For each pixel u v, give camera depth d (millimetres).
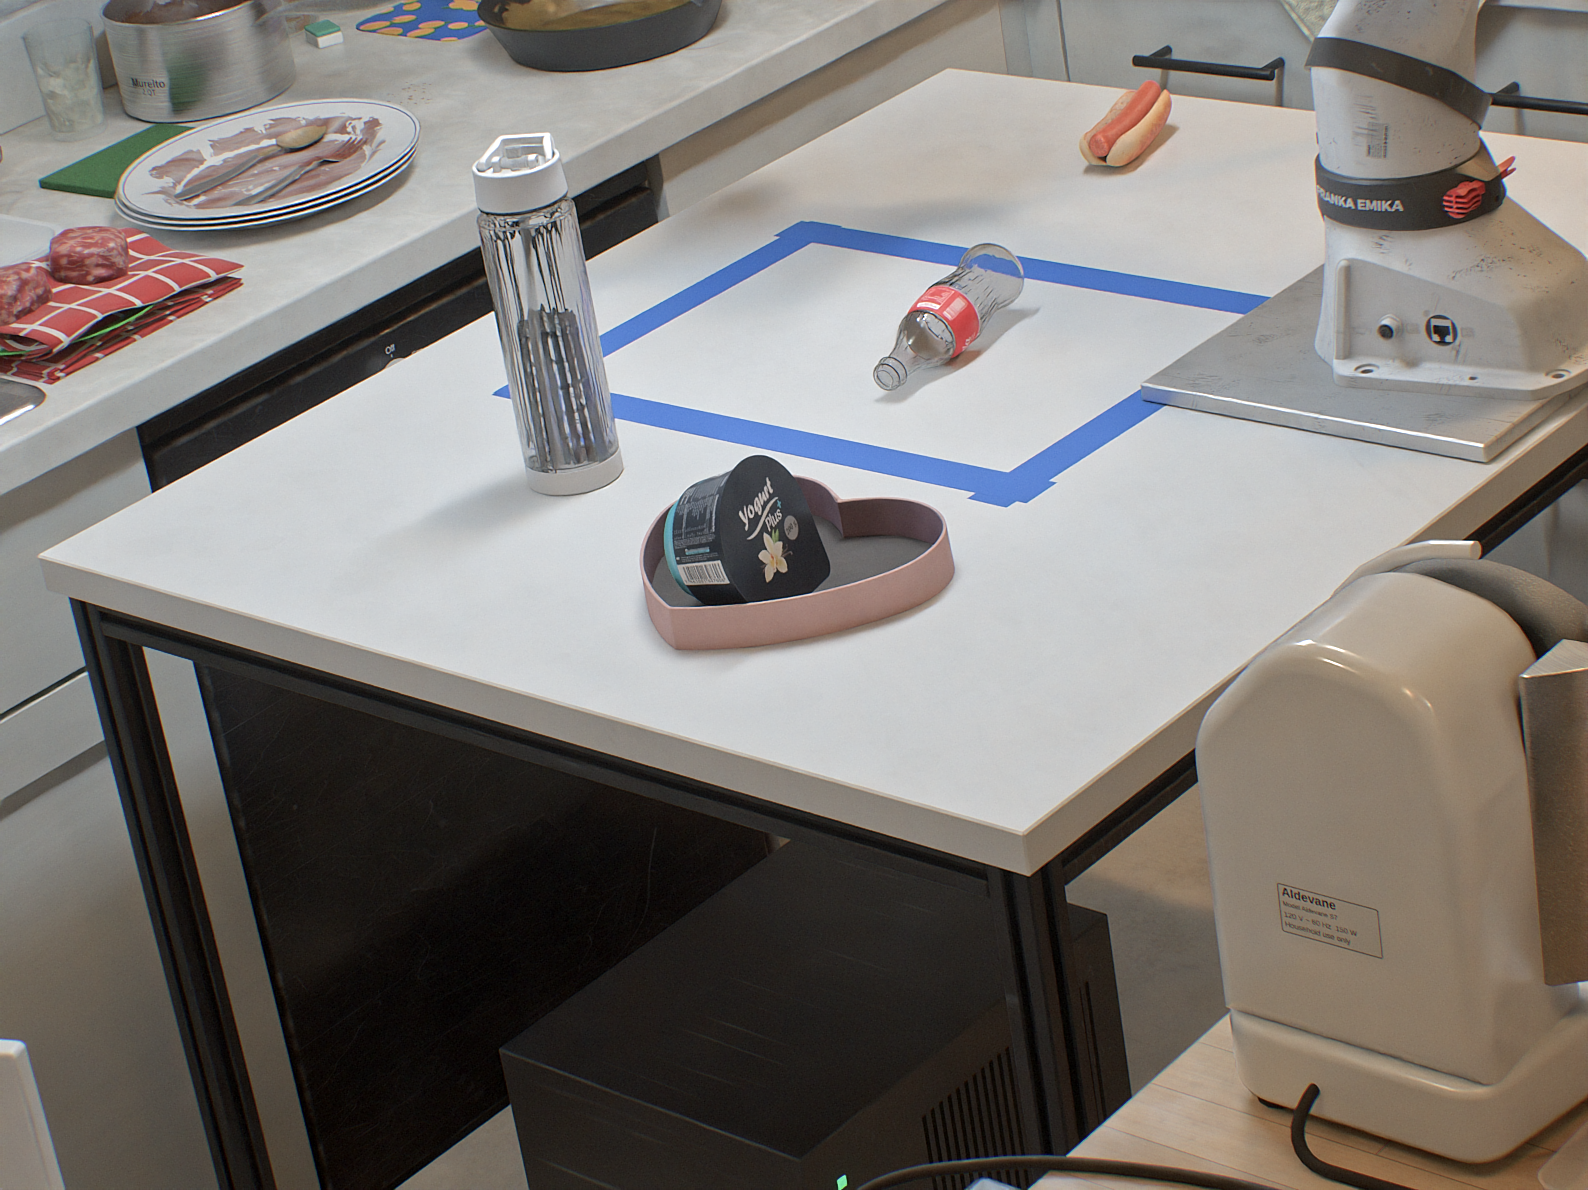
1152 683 2306
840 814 2266
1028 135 3246
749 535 2437
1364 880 1691
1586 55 3315
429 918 3288
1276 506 2504
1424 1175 1730
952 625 2419
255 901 3136
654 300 3026
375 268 3085
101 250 3018
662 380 2870
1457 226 2587
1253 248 2928
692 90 3347
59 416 2866
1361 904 1697
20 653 2893
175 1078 3096
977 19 3658
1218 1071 1831
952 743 2276
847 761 2276
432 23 3657
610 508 2669
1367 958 1709
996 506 2572
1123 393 2713
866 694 2351
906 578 2441
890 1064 2754
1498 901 1675
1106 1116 2941
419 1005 3296
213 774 3063
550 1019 2883
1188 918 3268
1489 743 1656
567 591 2555
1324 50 2590
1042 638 2383
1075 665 2343
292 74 3542
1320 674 1658
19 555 2877
